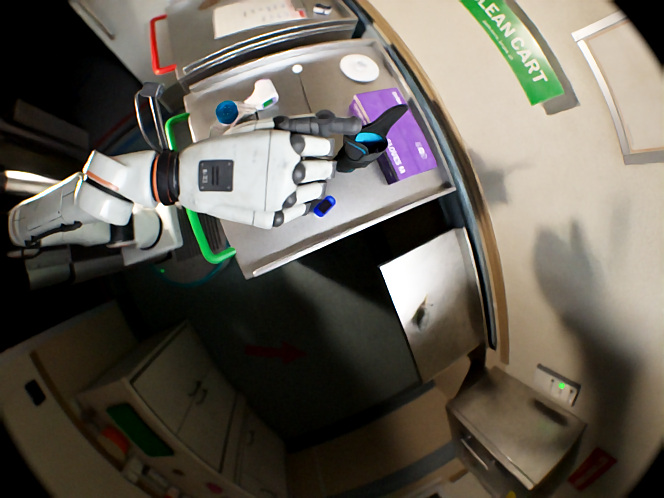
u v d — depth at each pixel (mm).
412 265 664
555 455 263
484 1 159
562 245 354
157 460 538
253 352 1487
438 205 803
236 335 1451
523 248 488
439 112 540
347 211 547
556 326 421
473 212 638
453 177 625
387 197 563
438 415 1418
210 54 385
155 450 533
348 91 510
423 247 665
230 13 381
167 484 526
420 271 672
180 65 390
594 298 281
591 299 291
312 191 263
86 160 888
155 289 1288
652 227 108
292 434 1628
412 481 933
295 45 514
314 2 436
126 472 374
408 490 882
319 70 486
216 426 939
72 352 540
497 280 635
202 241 460
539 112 267
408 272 663
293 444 1633
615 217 191
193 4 331
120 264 619
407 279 665
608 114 123
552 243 384
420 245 665
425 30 368
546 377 454
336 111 512
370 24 497
